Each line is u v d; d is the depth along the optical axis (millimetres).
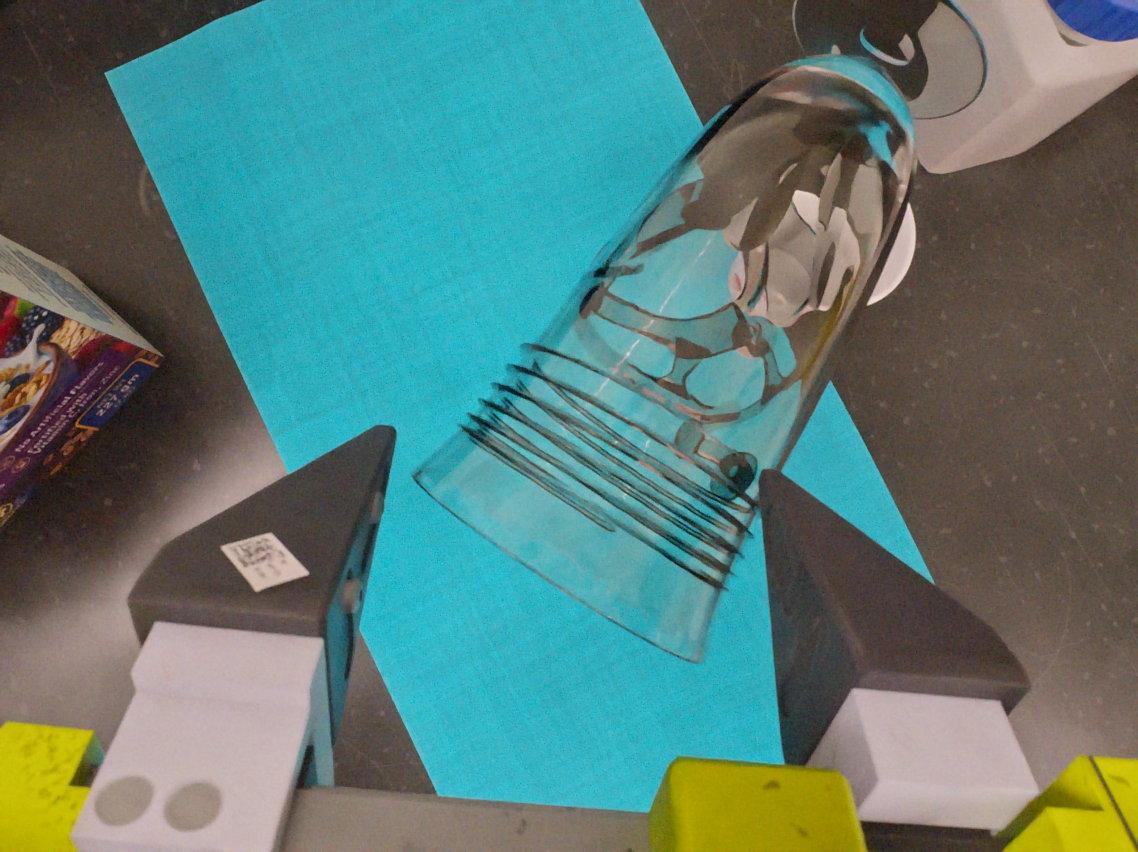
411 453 365
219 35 377
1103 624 378
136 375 353
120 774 99
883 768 110
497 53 384
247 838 96
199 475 361
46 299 283
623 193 383
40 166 370
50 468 349
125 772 99
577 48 389
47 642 351
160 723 105
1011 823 126
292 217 371
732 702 362
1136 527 383
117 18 379
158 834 94
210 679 106
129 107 374
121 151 373
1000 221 394
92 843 94
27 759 109
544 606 361
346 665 140
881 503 376
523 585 361
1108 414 388
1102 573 380
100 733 349
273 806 99
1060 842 105
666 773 102
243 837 96
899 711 117
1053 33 298
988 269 391
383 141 377
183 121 375
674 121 388
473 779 354
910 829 118
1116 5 276
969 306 389
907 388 383
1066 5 289
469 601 360
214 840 95
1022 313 390
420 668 358
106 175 372
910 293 388
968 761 112
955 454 382
